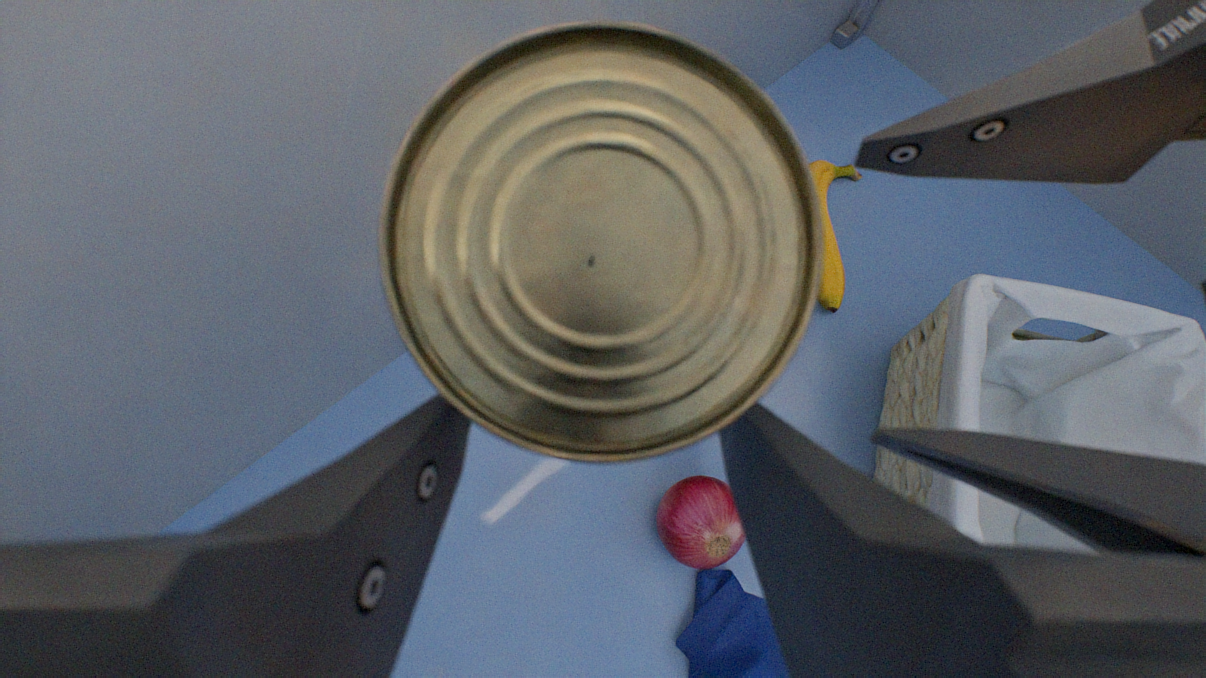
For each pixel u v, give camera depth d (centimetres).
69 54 19.0
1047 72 12.2
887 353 51.3
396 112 30.1
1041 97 12.1
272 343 37.8
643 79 9.5
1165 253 53.4
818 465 8.9
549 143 9.4
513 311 9.3
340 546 7.5
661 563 45.5
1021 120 12.7
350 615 7.9
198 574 5.1
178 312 30.4
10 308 24.2
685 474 47.8
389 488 8.7
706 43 45.9
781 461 9.2
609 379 9.3
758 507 10.3
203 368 35.1
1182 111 12.7
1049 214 55.9
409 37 27.2
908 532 7.3
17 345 25.7
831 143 58.8
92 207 23.3
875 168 14.4
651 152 9.4
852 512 7.7
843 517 7.6
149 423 35.6
